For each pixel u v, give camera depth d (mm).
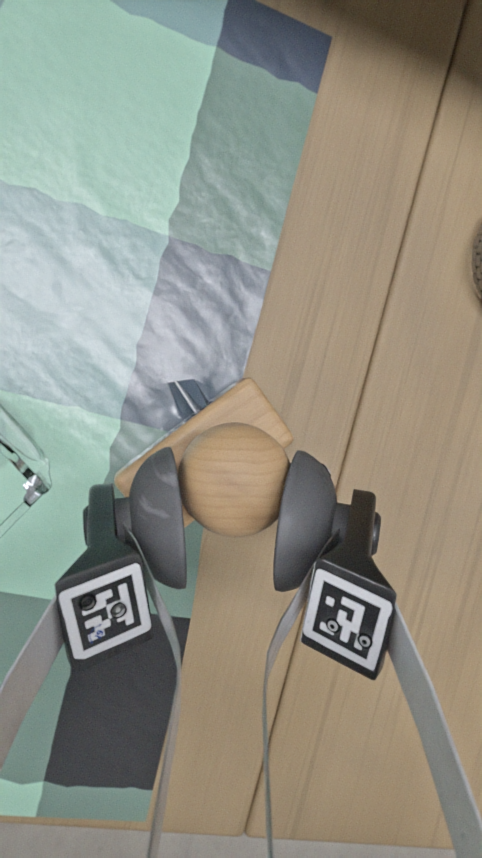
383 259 225
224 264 209
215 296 209
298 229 215
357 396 228
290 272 216
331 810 242
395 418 233
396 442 234
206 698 223
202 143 203
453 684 251
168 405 207
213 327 210
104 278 199
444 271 232
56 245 194
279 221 212
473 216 233
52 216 193
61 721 209
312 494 141
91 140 194
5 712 98
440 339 235
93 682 211
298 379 221
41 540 201
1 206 189
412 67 221
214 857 1038
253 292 212
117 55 193
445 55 224
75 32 190
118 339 201
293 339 219
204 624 220
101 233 197
